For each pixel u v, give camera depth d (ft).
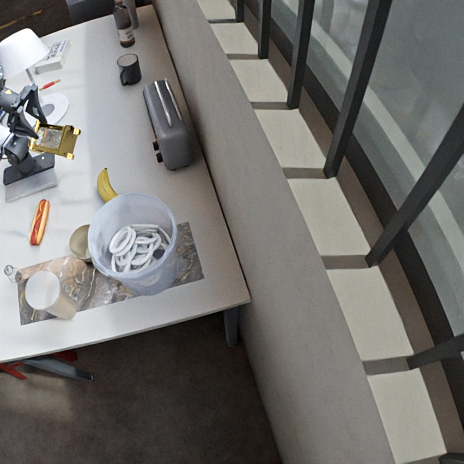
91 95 4.208
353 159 1.321
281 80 1.583
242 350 5.159
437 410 0.933
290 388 2.340
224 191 3.003
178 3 2.690
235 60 1.656
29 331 2.888
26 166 3.480
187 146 3.338
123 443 4.519
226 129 2.204
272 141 1.414
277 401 3.171
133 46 4.659
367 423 1.059
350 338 1.082
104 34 4.872
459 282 0.993
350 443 1.276
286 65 1.636
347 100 1.010
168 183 3.557
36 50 3.192
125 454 4.442
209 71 2.218
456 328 0.927
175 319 2.951
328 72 1.422
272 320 2.374
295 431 2.578
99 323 2.934
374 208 1.263
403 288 1.129
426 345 1.035
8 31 9.668
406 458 0.872
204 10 1.898
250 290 3.027
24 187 3.528
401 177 1.173
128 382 4.947
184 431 4.622
